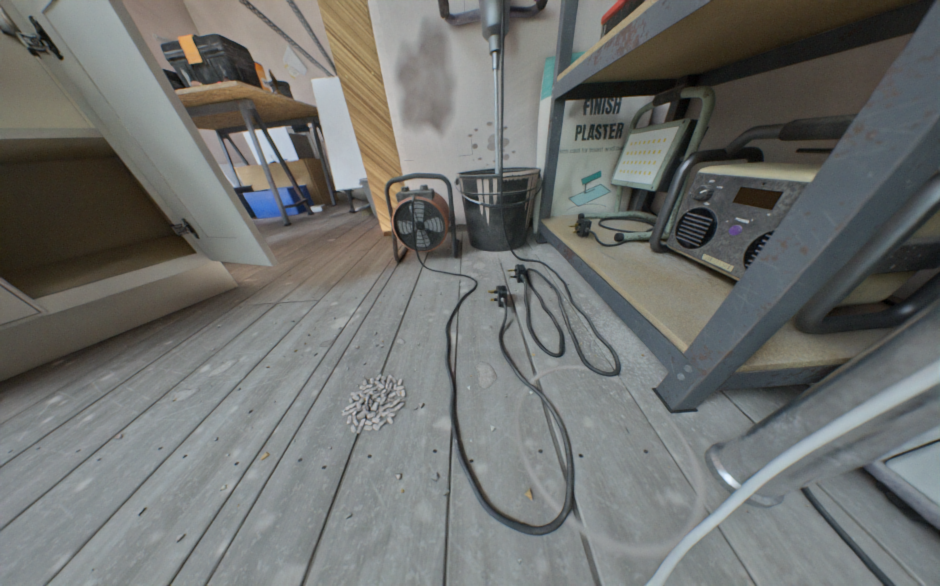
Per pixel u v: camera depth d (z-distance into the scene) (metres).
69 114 0.628
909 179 0.121
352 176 1.574
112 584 0.187
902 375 0.118
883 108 0.120
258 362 0.426
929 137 0.109
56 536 0.216
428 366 0.391
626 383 0.331
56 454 0.290
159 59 2.312
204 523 0.224
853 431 0.138
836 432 0.135
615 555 0.188
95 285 0.467
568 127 0.714
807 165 0.295
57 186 0.640
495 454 0.267
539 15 0.645
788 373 0.241
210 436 0.305
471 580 0.184
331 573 0.192
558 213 0.849
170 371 0.418
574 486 0.233
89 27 0.316
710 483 0.224
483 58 0.703
